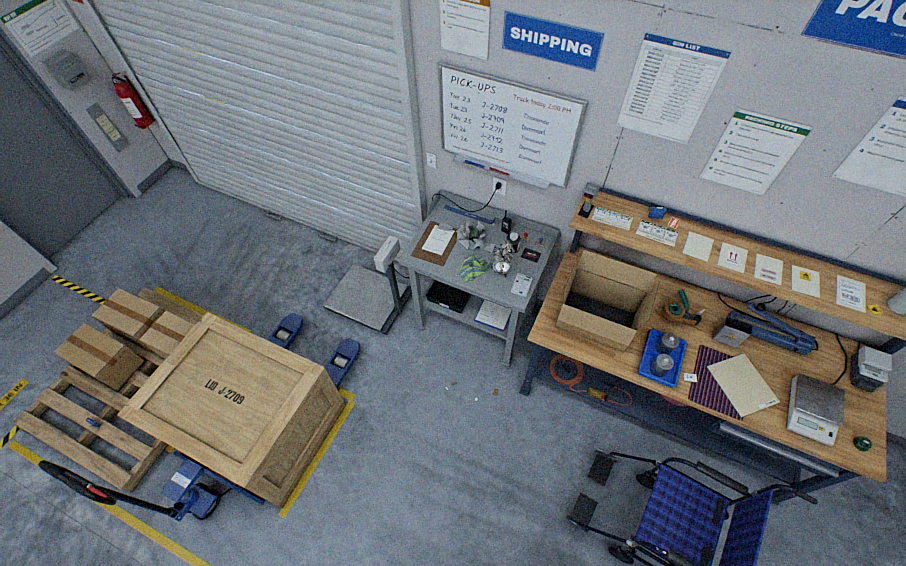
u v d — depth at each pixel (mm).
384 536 3027
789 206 2308
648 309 2467
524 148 2721
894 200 2075
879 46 1695
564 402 3488
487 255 3096
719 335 2688
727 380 2608
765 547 2970
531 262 3062
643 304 2603
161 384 2906
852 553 2948
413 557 2962
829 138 1999
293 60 2955
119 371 3395
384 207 3693
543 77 2351
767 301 2826
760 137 2115
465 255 3098
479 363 3662
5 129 3627
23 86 3634
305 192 4040
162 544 3015
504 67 2402
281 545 3005
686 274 2943
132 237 4377
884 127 1878
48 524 3085
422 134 3009
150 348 3480
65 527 3075
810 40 1770
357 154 3353
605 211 2622
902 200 2061
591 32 2085
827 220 2278
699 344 2735
